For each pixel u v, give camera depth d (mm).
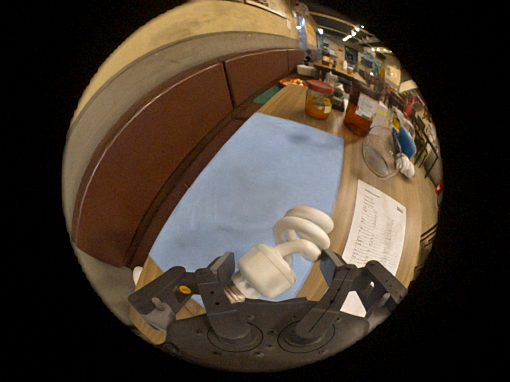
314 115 355
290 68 1293
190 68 417
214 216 242
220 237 220
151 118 369
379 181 230
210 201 258
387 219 180
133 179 385
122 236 354
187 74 426
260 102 959
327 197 234
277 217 228
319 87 272
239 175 282
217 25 339
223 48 522
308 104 349
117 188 318
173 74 401
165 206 577
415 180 194
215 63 490
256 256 99
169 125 460
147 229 518
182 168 664
